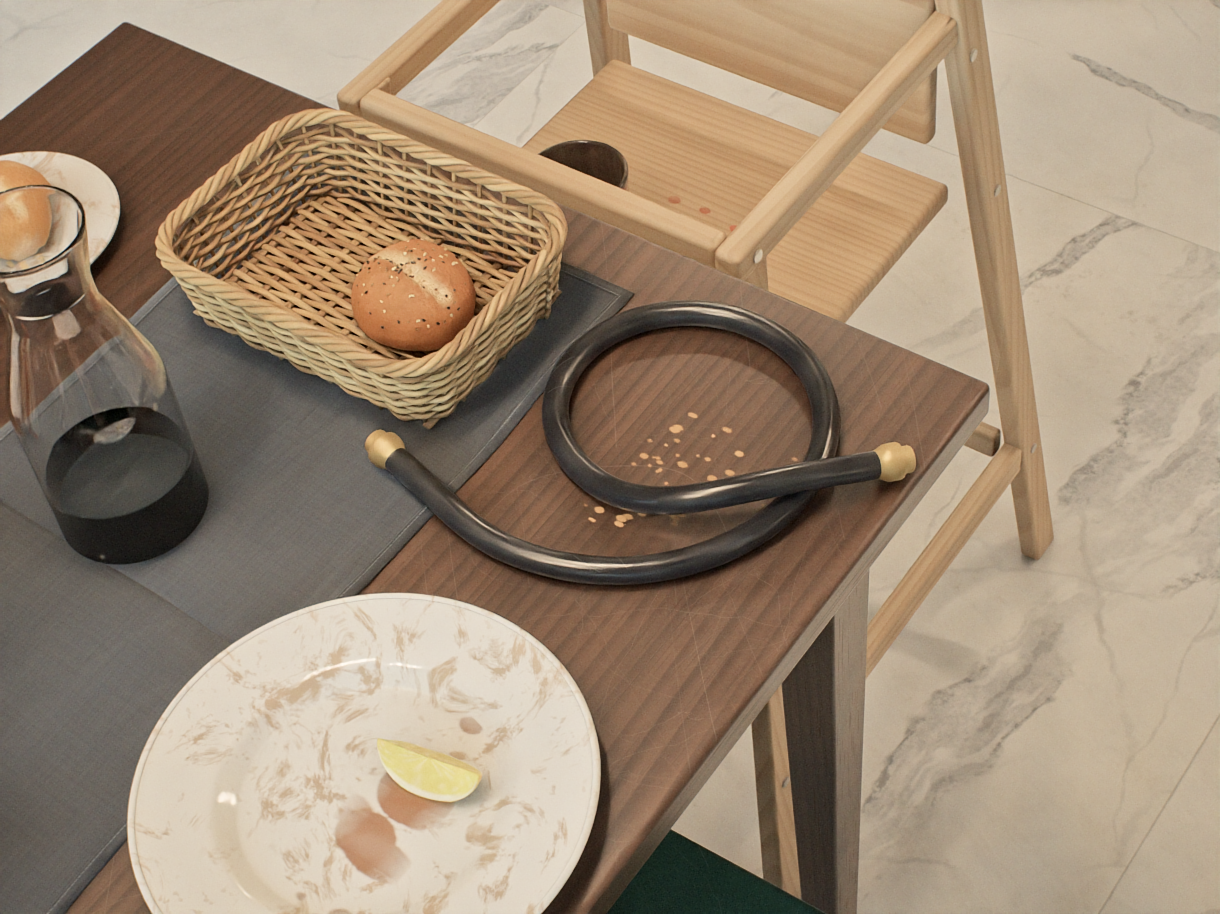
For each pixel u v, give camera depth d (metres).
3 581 1.347
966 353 2.425
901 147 2.665
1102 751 2.064
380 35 2.909
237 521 1.363
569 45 2.858
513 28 2.894
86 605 1.328
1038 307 2.462
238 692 1.250
